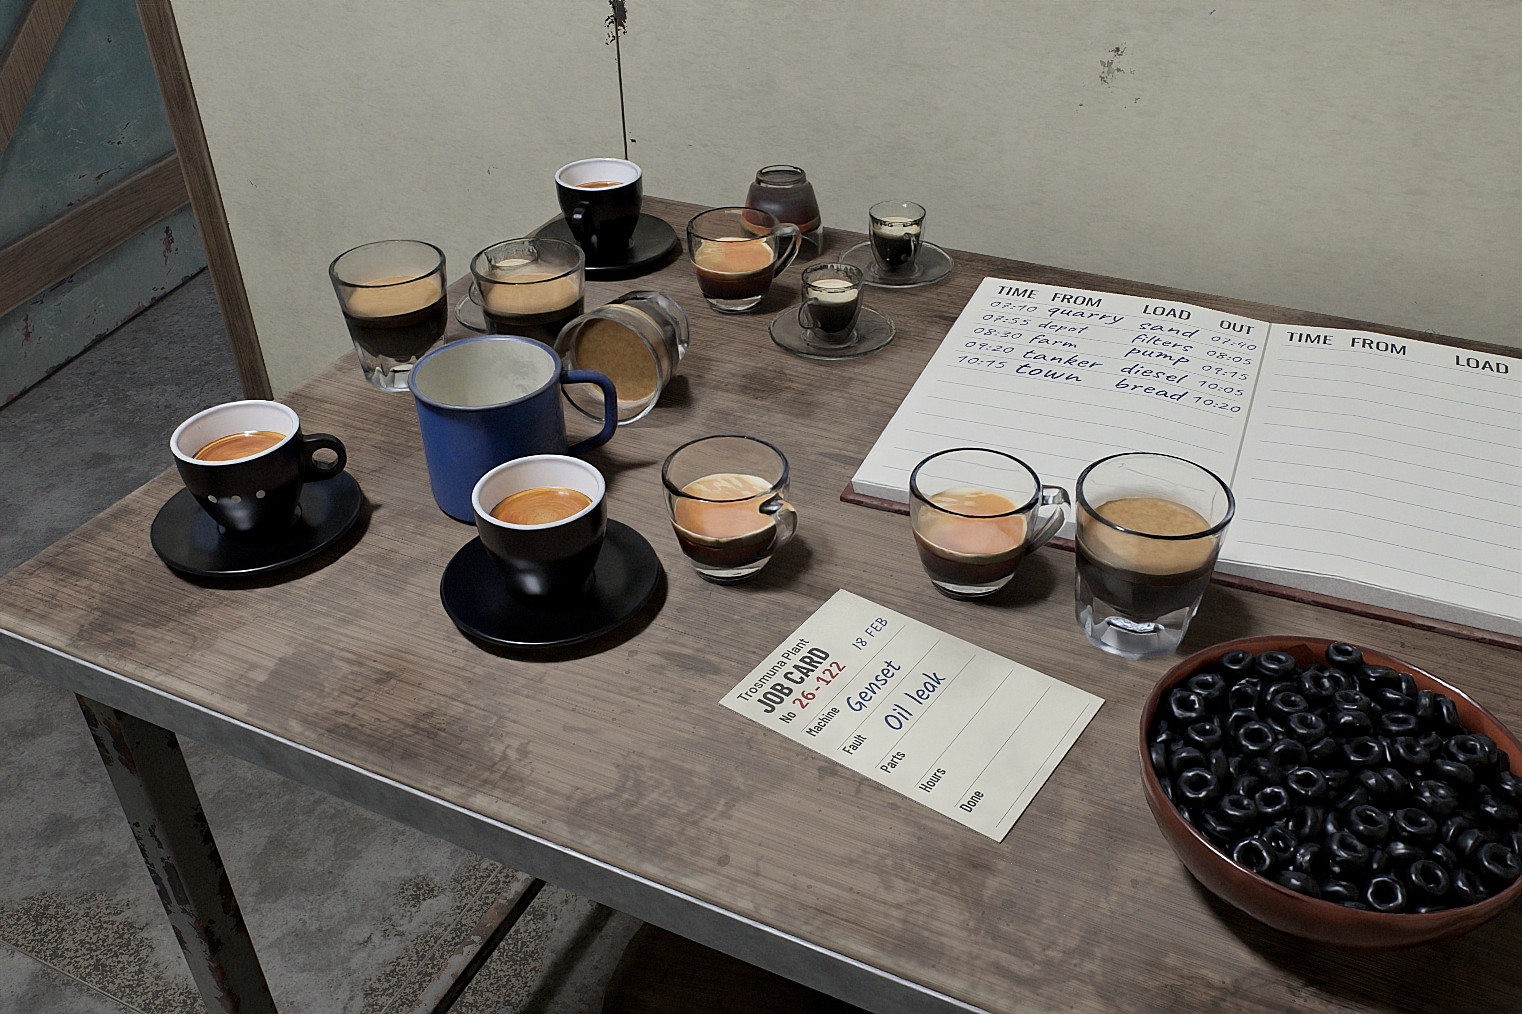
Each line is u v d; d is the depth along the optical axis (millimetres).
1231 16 895
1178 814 496
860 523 751
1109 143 975
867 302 978
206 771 1640
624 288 1003
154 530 733
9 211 2311
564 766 601
